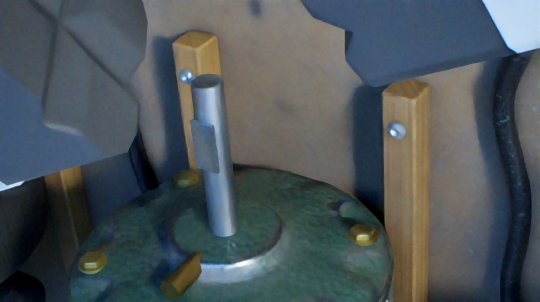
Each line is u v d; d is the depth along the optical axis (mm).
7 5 73
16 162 82
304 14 305
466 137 298
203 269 293
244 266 293
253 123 340
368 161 322
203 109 277
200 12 326
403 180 306
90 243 322
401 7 64
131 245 311
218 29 326
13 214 368
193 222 307
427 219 320
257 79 329
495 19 65
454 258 325
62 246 417
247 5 315
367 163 323
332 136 325
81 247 322
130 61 87
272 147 341
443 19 65
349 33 68
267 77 326
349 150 324
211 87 273
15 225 370
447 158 306
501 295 315
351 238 306
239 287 292
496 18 65
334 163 330
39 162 82
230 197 294
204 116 278
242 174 336
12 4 74
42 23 76
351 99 313
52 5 80
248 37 321
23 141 79
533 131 285
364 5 64
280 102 329
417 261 323
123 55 87
